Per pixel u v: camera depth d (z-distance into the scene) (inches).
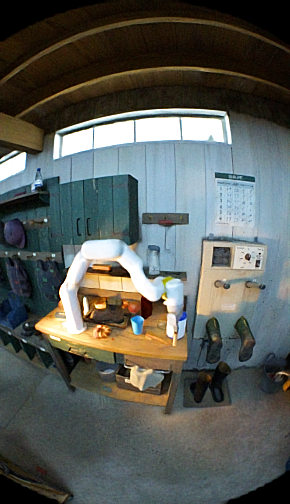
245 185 37.21
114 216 37.74
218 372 43.26
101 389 44.08
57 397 42.52
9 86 18.13
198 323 46.06
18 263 54.41
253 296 40.62
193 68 19.10
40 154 46.10
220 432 28.85
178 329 33.64
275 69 11.89
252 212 38.67
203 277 42.28
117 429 33.63
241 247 38.23
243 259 38.85
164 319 40.71
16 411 30.41
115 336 35.80
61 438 26.47
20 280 55.37
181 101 33.90
